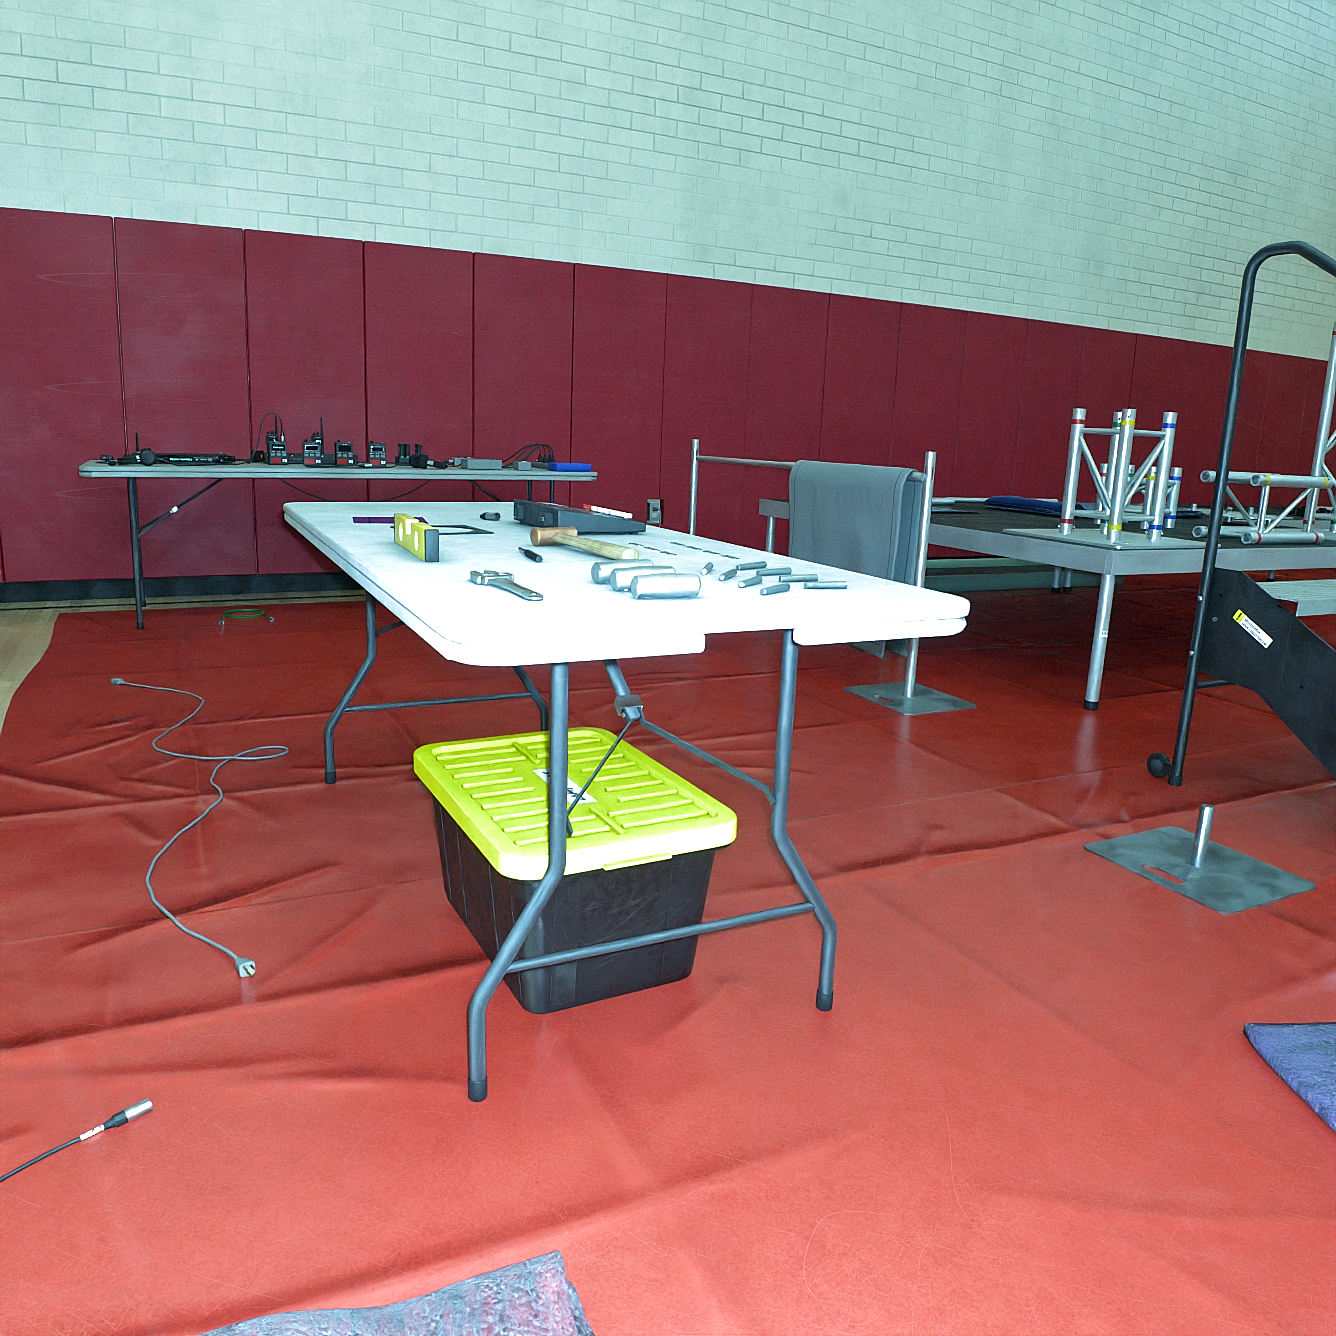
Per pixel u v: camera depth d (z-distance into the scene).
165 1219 1.183
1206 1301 1.116
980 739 3.315
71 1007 1.606
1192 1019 1.701
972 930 2.002
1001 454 7.688
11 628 4.433
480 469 5.110
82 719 3.144
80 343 4.887
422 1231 1.190
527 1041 1.583
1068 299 7.733
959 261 7.197
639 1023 1.645
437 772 1.872
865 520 3.921
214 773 2.699
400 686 3.702
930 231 7.032
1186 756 3.208
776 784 1.556
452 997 1.697
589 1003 1.697
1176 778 2.913
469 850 1.800
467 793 1.802
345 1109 1.402
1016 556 3.979
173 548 5.284
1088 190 7.591
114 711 3.244
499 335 5.805
